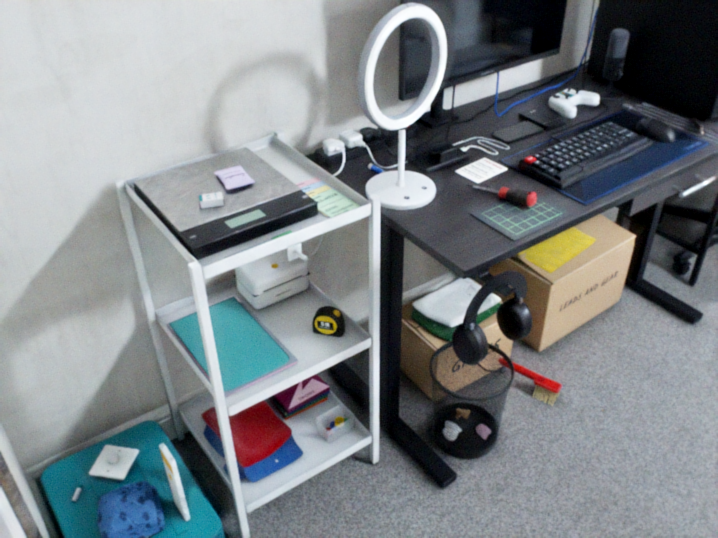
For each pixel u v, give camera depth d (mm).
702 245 2416
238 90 1597
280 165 1603
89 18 1335
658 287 2464
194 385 1957
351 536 1732
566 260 2170
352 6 1667
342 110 1799
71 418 1763
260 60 1593
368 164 1728
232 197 1411
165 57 1460
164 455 1459
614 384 2134
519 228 1483
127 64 1420
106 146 1477
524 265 2171
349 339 1661
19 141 1368
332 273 2067
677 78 1910
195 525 1547
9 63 1290
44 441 1748
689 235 2781
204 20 1471
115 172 1517
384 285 1714
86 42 1353
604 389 2118
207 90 1552
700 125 1832
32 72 1321
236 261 1288
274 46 1597
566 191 1604
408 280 2292
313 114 1752
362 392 2080
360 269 2130
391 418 1975
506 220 1508
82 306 1628
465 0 1607
